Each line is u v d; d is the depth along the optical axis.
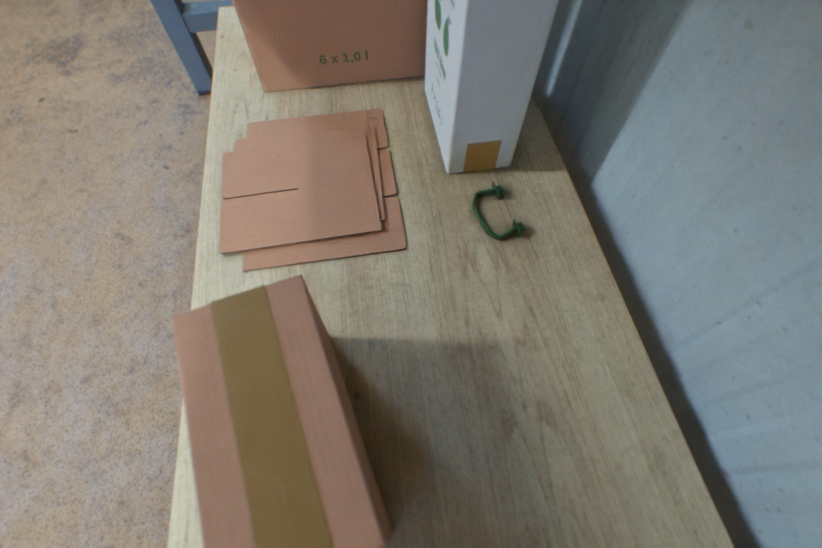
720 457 0.495
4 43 1.125
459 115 0.559
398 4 0.650
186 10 0.879
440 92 0.618
